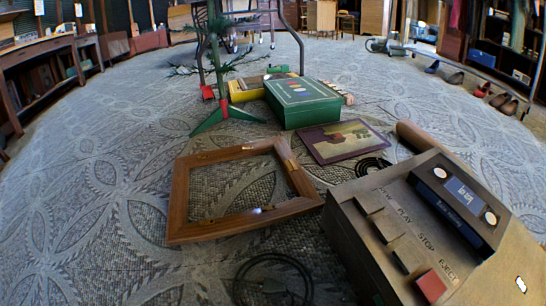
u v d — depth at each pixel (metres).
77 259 0.230
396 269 0.172
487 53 1.771
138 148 0.583
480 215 0.172
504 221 0.148
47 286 0.139
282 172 0.480
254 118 0.684
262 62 1.535
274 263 0.292
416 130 0.508
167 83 1.240
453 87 1.098
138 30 3.771
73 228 0.291
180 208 0.362
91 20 2.548
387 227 0.214
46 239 0.233
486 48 1.939
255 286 0.257
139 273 0.250
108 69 2.957
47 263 0.184
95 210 0.352
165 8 3.981
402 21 3.525
